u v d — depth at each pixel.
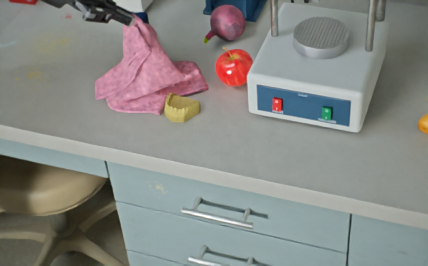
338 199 1.364
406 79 1.563
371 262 1.483
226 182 1.431
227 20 1.637
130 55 1.494
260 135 1.475
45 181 1.897
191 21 1.743
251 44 1.672
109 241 2.420
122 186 1.578
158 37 1.709
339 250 1.490
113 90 1.562
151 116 1.531
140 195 1.579
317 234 1.480
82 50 1.692
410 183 1.369
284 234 1.512
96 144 1.484
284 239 1.526
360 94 1.387
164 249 1.680
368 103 1.476
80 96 1.586
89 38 1.721
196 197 1.524
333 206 1.380
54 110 1.560
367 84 1.411
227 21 1.637
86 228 2.305
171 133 1.493
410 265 1.452
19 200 1.891
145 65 1.508
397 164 1.402
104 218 2.487
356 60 1.449
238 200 1.488
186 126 1.505
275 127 1.488
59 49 1.700
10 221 2.502
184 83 1.583
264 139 1.467
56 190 1.888
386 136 1.453
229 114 1.521
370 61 1.446
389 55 1.619
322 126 1.482
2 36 1.746
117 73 1.570
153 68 1.510
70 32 1.741
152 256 1.717
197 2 1.793
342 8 1.744
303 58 1.462
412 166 1.397
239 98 1.552
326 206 1.386
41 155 1.597
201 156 1.446
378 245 1.444
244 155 1.441
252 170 1.413
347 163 1.411
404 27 1.682
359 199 1.350
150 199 1.577
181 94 1.559
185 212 1.494
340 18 1.543
